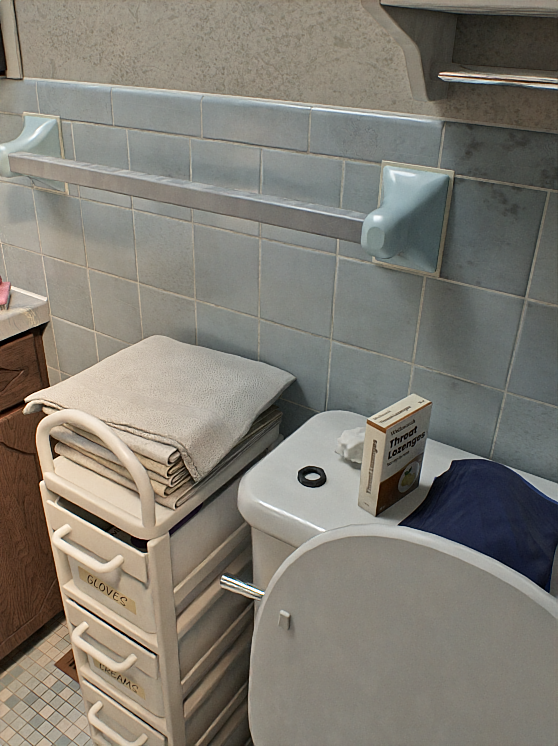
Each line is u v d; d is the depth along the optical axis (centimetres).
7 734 123.2
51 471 77.3
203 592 86.3
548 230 61.3
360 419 79.1
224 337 90.3
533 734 51.4
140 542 88.4
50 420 71.7
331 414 80.0
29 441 116.5
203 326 91.8
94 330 106.0
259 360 88.5
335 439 74.9
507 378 69.6
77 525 76.6
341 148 69.6
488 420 72.8
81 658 94.3
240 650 98.7
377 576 54.9
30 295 111.4
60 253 103.0
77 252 100.6
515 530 56.4
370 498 62.7
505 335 67.7
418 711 57.6
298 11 66.7
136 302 97.6
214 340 91.6
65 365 114.6
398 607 54.8
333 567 57.4
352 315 77.3
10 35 90.0
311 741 67.6
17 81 93.2
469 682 53.2
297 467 70.0
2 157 88.2
